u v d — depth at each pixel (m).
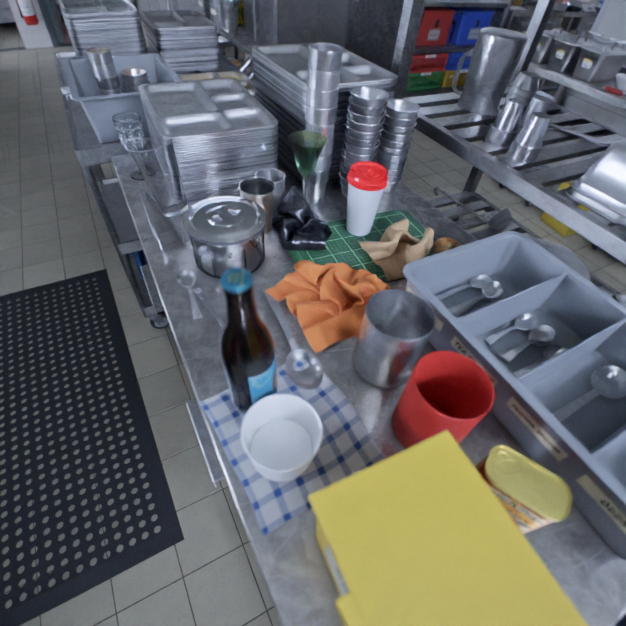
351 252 0.837
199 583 1.127
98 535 1.181
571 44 2.087
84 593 1.087
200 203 0.749
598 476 0.437
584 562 0.462
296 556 0.445
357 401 0.592
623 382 0.640
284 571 0.434
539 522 0.436
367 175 0.780
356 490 0.369
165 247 0.808
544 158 0.911
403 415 0.514
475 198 1.596
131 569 1.136
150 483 1.298
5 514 1.206
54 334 1.689
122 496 1.272
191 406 0.669
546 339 0.688
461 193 1.592
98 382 1.554
